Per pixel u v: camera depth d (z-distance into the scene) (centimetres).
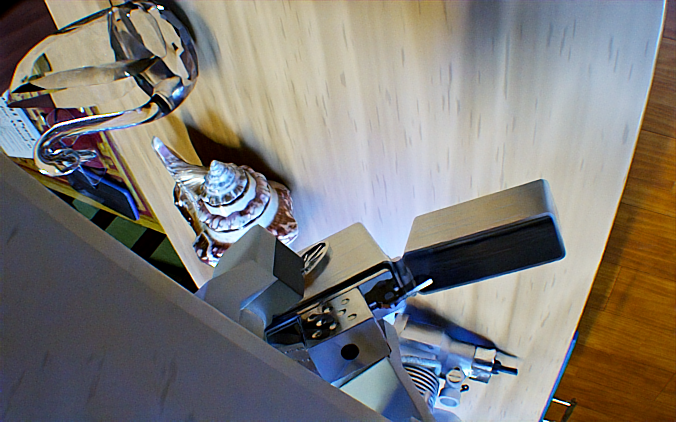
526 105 20.7
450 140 24.0
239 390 7.7
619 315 129.3
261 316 12.9
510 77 20.2
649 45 16.3
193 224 32.2
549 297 28.7
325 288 13.7
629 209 104.7
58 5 30.0
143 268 7.8
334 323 12.3
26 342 5.5
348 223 32.5
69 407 5.4
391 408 13.2
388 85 23.4
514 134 22.1
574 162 21.6
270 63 25.7
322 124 27.2
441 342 33.5
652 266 112.2
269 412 7.8
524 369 35.4
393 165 27.0
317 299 13.6
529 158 22.6
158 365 6.8
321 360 11.9
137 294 7.3
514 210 13.0
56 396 5.4
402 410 13.0
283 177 32.2
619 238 111.6
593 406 167.6
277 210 30.9
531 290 29.0
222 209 29.5
